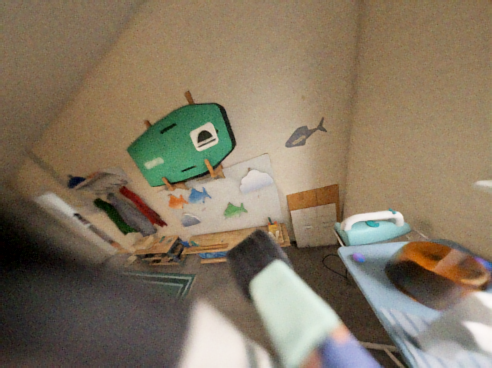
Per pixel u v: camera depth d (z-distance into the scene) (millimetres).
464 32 314
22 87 786
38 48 644
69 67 799
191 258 1935
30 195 2083
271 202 1228
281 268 163
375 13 499
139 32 727
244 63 727
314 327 106
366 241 492
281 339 109
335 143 874
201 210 1472
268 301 138
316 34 618
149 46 756
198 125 813
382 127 597
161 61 787
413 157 500
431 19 362
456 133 371
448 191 420
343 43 618
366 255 458
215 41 696
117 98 960
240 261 184
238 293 1248
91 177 1228
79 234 2697
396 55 469
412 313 312
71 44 690
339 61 655
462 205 395
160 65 800
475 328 176
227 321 1082
